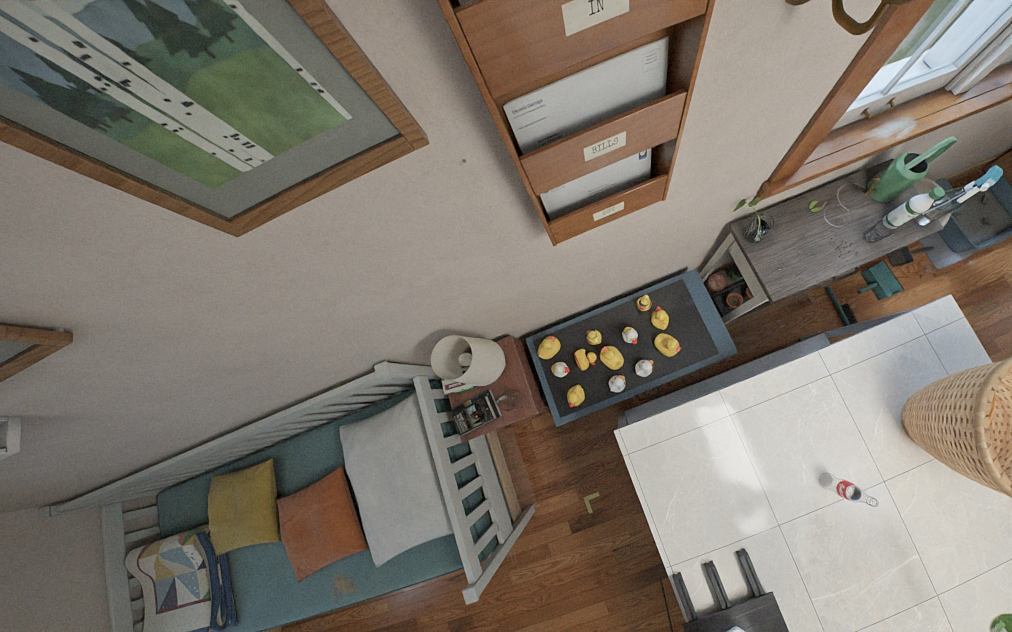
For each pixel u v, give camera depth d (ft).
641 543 5.032
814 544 2.576
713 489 2.767
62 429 2.006
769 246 3.147
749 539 2.648
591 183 1.765
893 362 2.798
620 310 4.194
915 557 2.452
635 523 5.106
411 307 2.434
